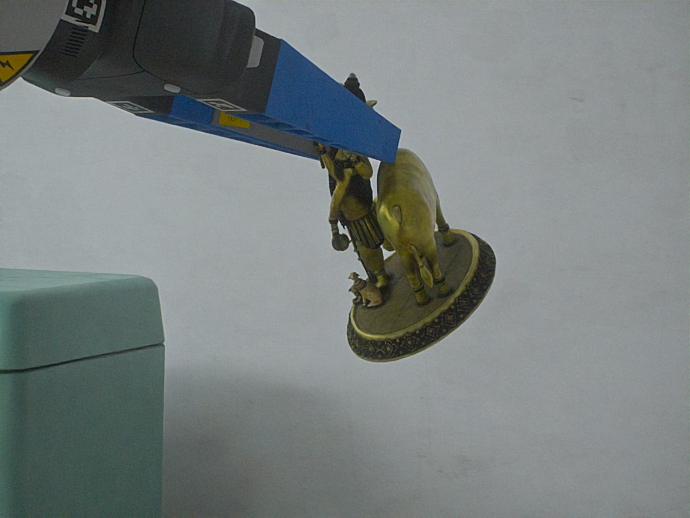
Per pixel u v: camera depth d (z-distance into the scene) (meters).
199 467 1.148
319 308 1.122
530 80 1.079
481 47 1.087
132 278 1.037
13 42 0.640
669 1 1.054
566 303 1.077
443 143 1.096
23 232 1.178
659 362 1.063
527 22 1.078
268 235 1.130
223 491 1.144
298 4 1.119
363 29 1.107
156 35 0.667
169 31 0.667
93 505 0.984
